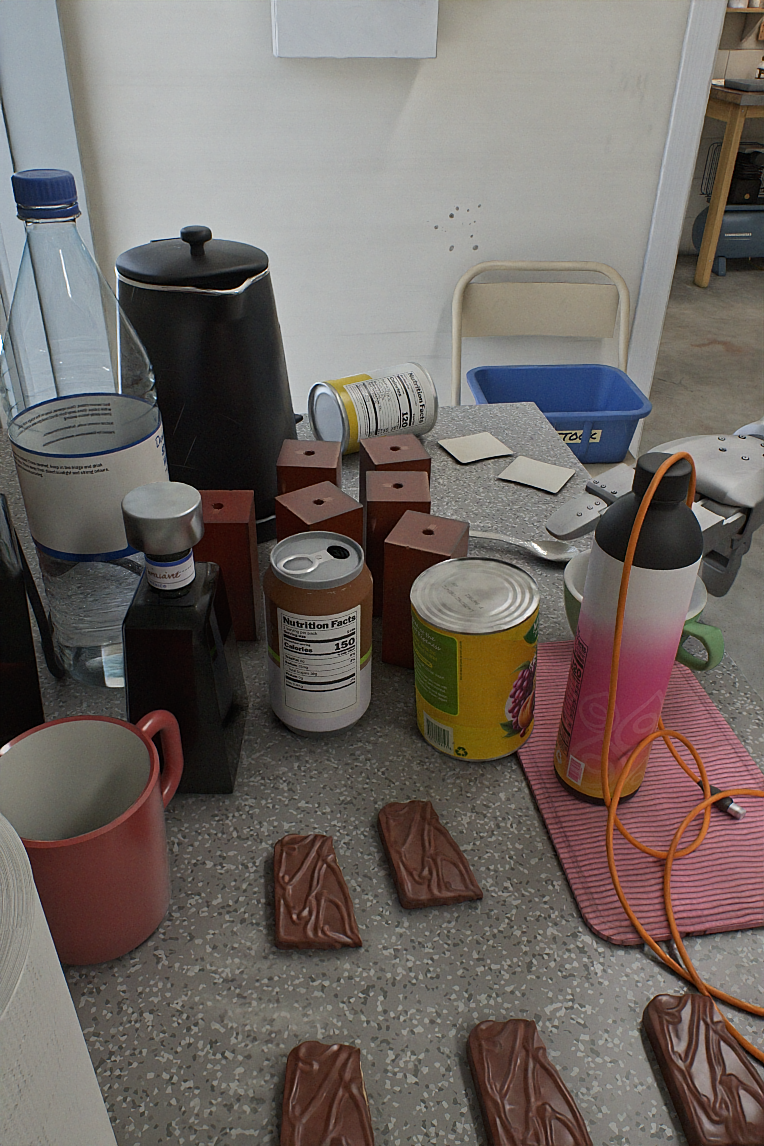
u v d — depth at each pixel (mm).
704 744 567
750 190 4611
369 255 1973
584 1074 400
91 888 403
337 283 1995
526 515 811
